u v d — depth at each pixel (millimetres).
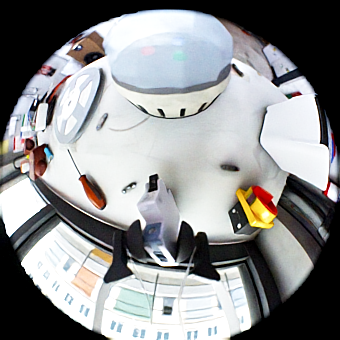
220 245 170
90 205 171
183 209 149
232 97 87
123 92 56
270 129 72
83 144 128
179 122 110
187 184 135
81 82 71
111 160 133
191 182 133
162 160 127
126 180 141
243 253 137
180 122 110
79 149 131
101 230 158
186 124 110
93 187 139
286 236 73
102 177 144
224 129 106
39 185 165
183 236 60
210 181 131
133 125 115
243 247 154
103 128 118
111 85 92
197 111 90
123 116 111
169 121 110
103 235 149
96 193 139
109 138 122
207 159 122
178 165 128
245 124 98
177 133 115
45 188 176
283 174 109
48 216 110
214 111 100
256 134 100
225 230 159
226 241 171
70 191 169
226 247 163
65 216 141
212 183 131
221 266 129
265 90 64
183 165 127
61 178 161
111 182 145
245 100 84
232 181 127
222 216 148
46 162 155
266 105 77
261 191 83
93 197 133
